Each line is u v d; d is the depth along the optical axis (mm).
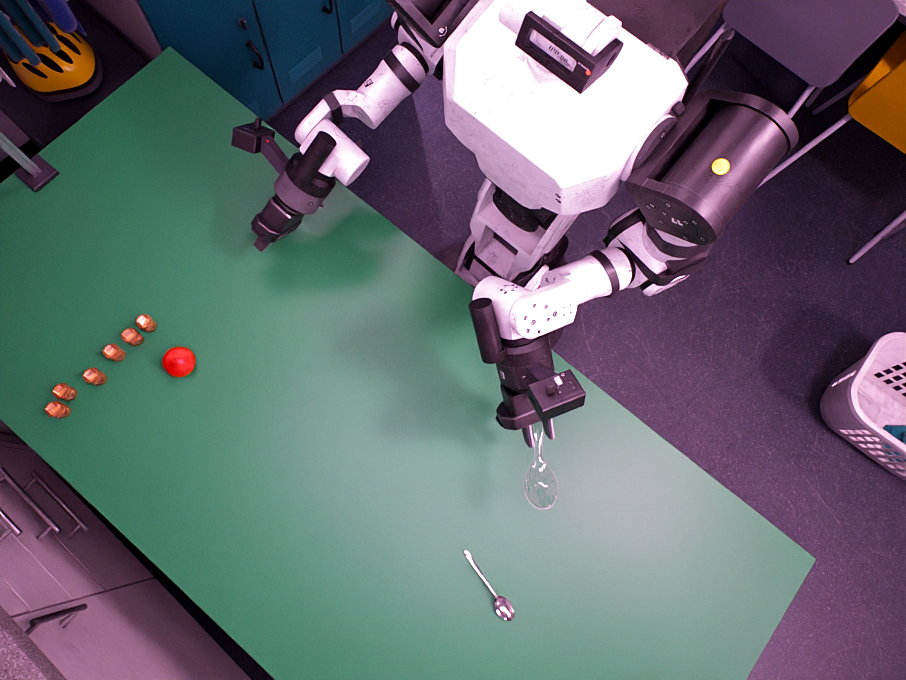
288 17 1913
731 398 2064
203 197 1290
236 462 1144
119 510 1110
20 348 1180
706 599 1127
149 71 1366
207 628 1779
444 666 1070
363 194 2194
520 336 896
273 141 1098
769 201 2283
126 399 1165
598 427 1203
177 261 1247
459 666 1072
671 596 1124
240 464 1144
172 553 1095
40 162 1276
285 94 2165
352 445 1165
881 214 2295
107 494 1116
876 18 1577
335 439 1167
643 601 1119
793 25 1771
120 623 1327
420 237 2161
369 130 2268
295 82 2163
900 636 1887
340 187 1315
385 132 2270
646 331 2112
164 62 1374
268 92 2085
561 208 803
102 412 1156
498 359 911
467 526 1137
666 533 1155
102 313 1208
